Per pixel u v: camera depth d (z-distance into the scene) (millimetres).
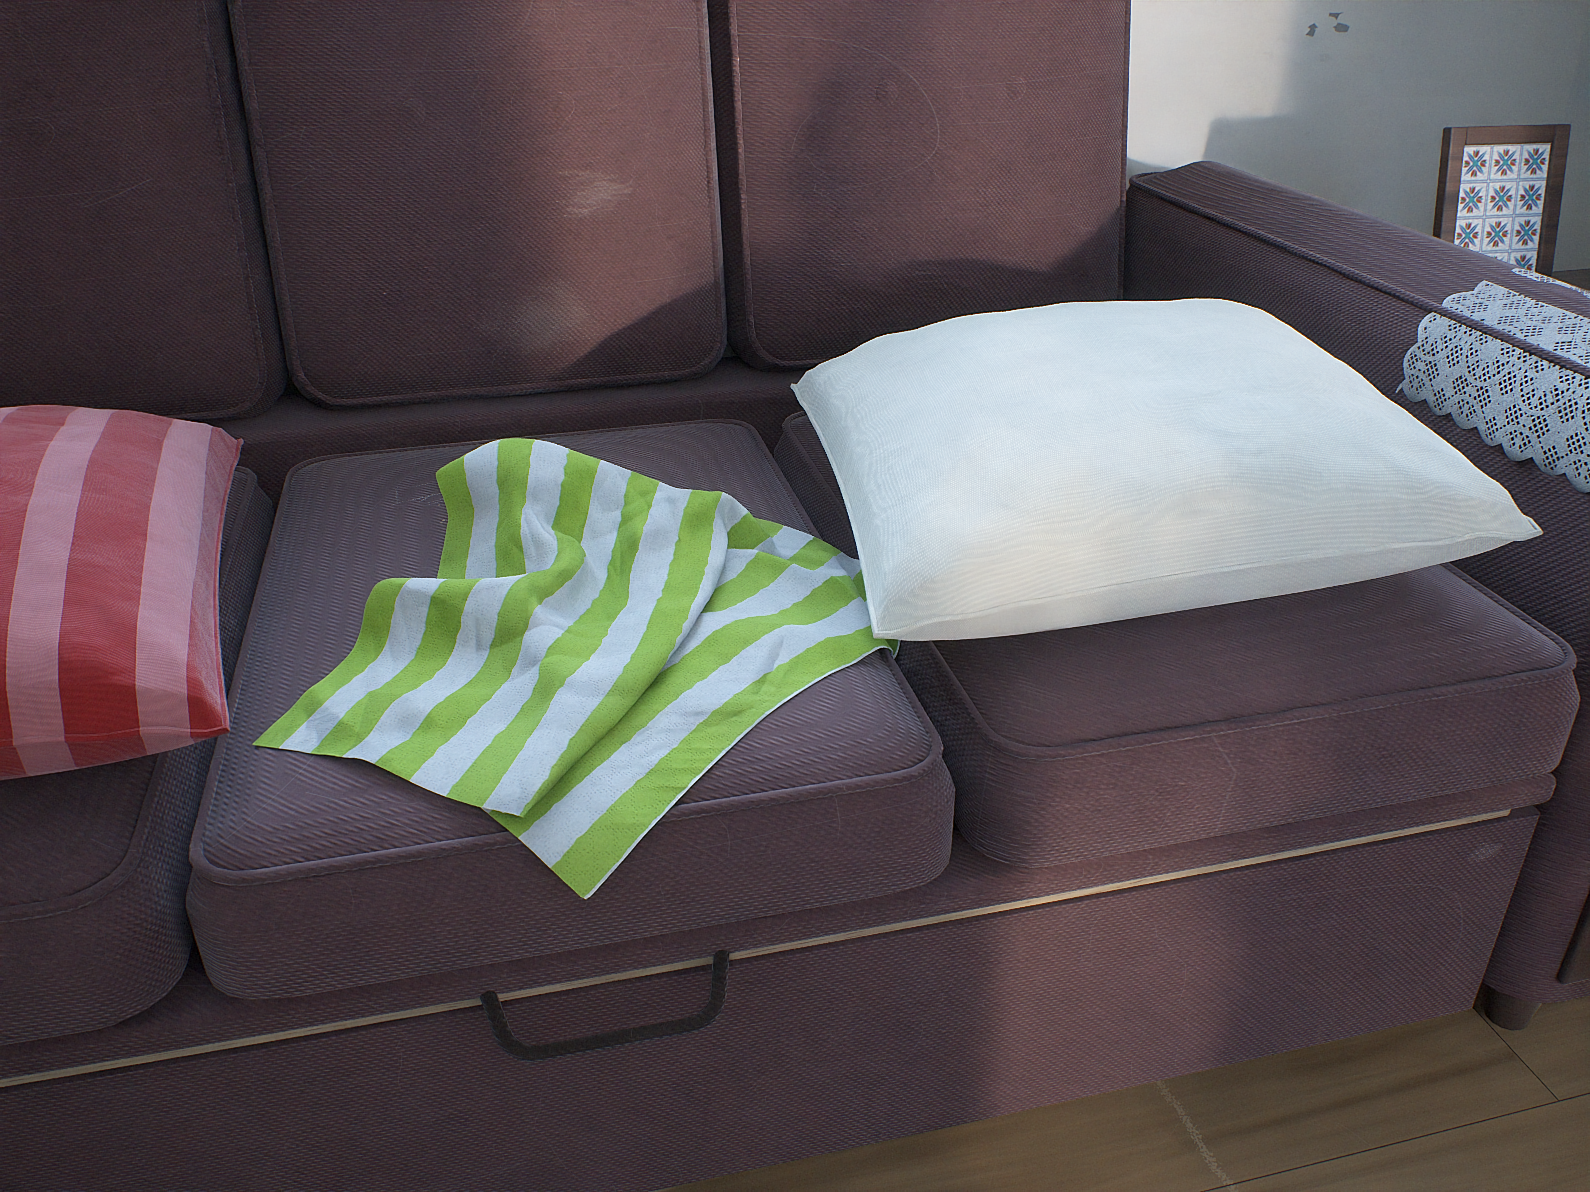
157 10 1114
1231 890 880
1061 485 786
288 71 1153
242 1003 718
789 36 1241
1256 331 930
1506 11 1568
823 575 906
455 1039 773
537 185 1207
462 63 1160
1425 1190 955
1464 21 1561
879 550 802
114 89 1113
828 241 1304
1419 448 809
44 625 665
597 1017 792
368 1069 767
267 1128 770
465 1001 761
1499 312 950
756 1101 863
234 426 1261
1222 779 791
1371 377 1056
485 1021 772
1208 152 1562
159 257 1166
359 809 699
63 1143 738
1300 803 819
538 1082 806
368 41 1145
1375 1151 986
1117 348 907
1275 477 785
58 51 1090
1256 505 779
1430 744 823
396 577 908
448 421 1280
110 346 1177
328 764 727
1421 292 1020
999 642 849
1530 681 829
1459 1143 991
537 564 861
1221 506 778
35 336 1156
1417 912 942
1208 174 1364
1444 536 789
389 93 1159
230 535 1022
